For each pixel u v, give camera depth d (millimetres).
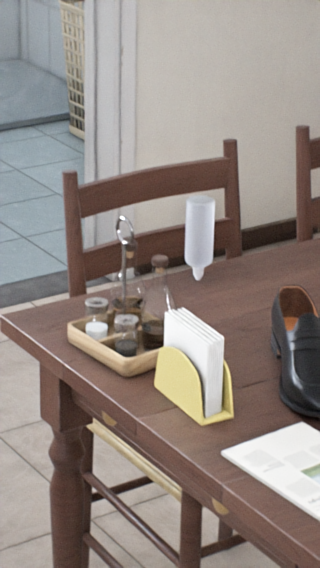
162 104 4410
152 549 3210
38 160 5564
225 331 2452
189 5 4343
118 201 2796
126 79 4293
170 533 3267
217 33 4433
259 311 2527
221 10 4413
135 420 2176
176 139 4482
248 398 2237
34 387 3885
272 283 2638
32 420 3722
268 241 4818
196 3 4354
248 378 2297
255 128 4637
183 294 2587
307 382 2183
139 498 3396
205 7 4377
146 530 2714
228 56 4485
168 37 4340
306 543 1885
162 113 4421
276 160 4730
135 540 3240
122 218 2290
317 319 2271
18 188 5278
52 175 5412
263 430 2148
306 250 2783
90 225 4555
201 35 4403
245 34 4492
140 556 3185
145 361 2300
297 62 4641
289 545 1902
